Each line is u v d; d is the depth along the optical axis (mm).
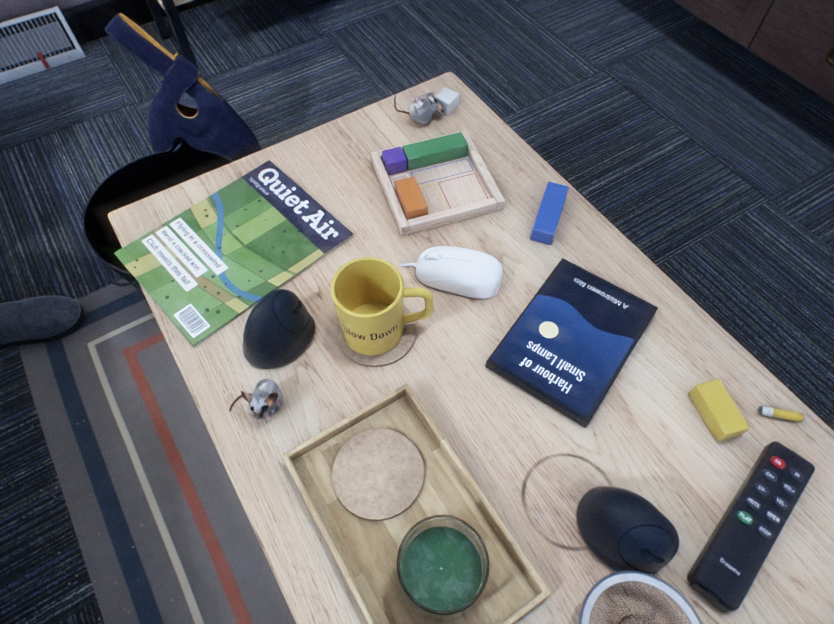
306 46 1790
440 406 676
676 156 1527
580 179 1489
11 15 1668
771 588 574
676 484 627
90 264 1366
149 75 1724
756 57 1732
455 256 744
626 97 1650
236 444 655
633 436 655
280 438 658
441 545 541
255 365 699
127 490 1089
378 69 1730
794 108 1615
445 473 629
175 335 730
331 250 794
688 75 1695
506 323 733
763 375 692
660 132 1575
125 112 1640
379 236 809
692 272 1334
